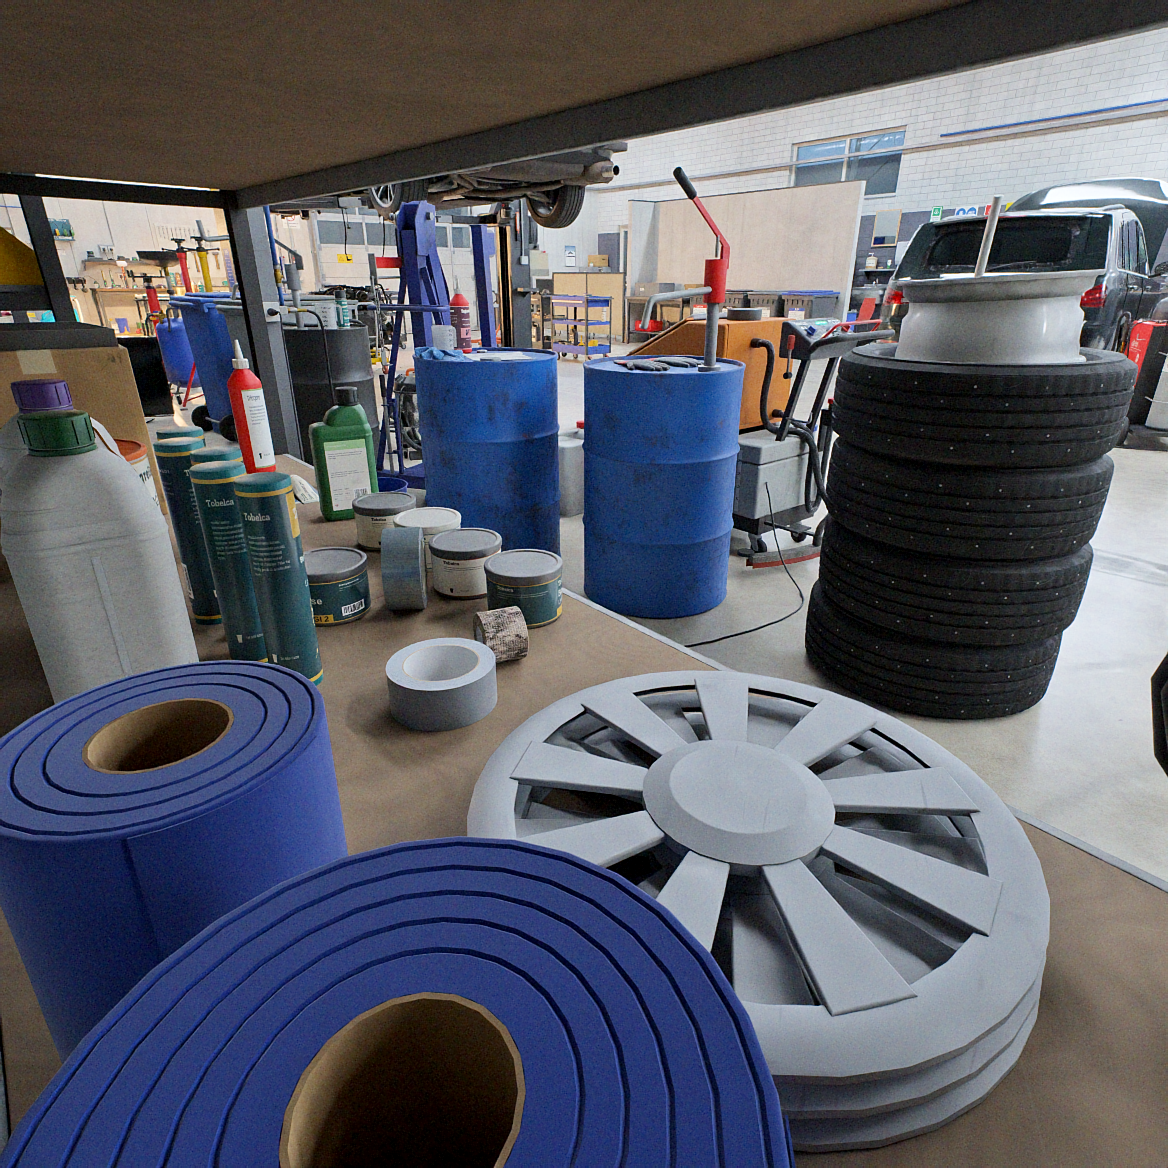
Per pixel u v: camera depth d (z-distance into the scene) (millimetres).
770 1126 183
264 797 307
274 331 3596
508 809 537
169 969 226
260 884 316
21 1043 448
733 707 659
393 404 3810
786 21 535
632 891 250
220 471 764
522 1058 198
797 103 615
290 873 328
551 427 2945
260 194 1542
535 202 7087
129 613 646
